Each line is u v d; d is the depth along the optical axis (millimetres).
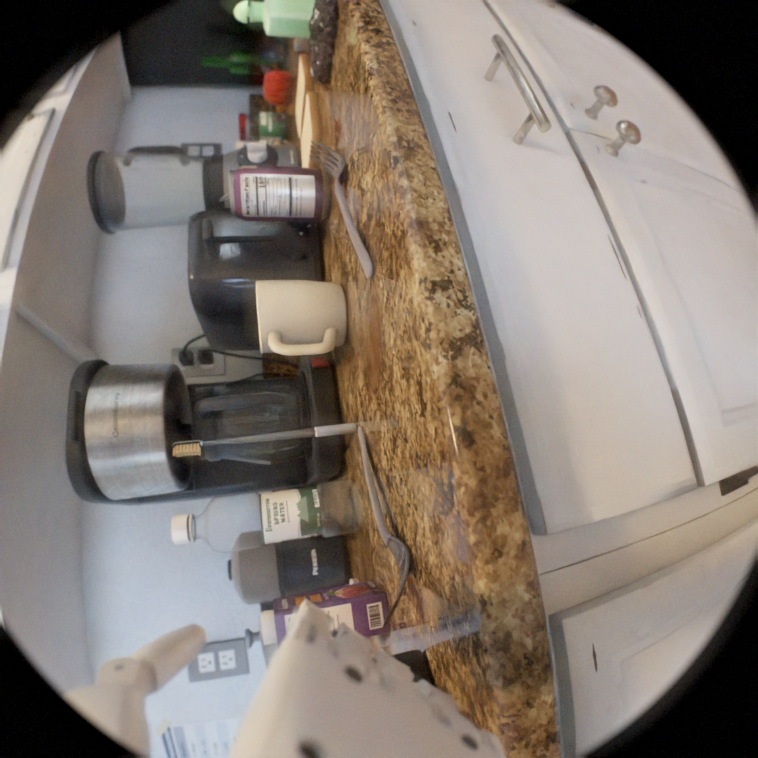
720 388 307
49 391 602
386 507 325
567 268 289
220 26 869
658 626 217
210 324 571
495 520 188
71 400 396
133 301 815
